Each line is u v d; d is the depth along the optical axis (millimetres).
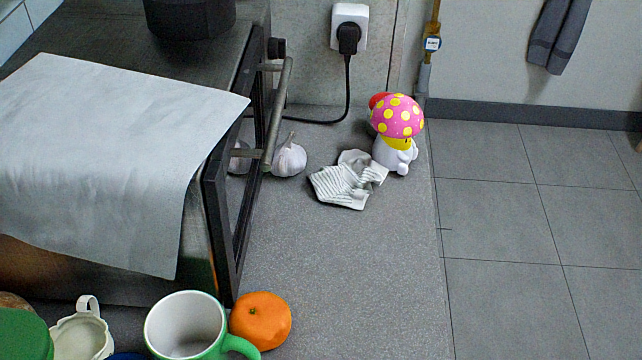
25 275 606
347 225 759
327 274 697
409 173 841
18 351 431
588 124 2370
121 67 618
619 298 1726
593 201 2050
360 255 721
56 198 501
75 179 490
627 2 1996
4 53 707
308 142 890
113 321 637
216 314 567
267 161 530
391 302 668
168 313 568
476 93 2319
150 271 557
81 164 491
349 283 687
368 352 617
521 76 2247
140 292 612
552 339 1613
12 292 633
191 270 576
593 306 1702
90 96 573
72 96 572
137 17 708
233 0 682
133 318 641
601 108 2323
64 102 564
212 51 648
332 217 770
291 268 702
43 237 536
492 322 1653
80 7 727
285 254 719
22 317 454
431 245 736
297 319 647
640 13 2021
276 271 698
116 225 517
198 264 568
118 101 567
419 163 859
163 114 552
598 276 1789
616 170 2186
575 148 2282
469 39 2151
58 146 506
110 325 633
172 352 603
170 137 525
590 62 2178
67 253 549
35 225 526
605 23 2060
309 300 667
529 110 2344
